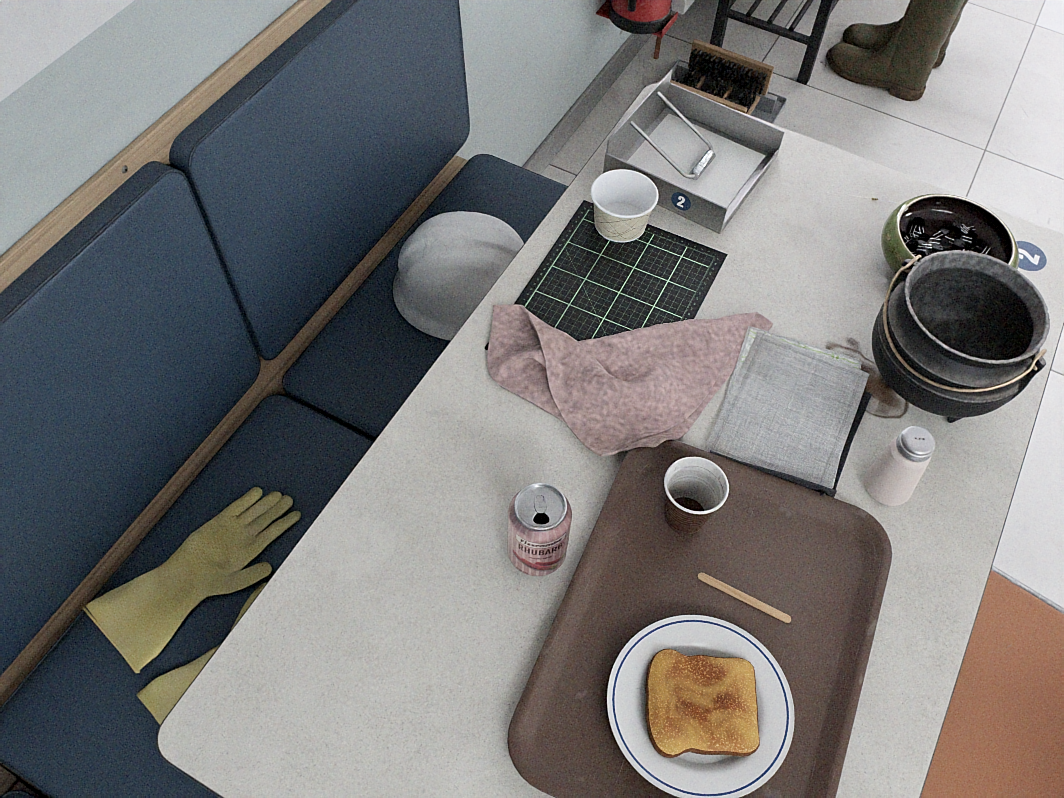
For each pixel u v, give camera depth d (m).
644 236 1.351
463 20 1.778
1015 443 1.183
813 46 2.608
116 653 1.295
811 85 2.708
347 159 1.501
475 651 1.018
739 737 0.947
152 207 1.172
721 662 0.988
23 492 1.158
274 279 1.449
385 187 1.631
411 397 1.194
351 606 1.042
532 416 1.184
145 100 1.152
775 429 1.176
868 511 1.125
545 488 1.003
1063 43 2.864
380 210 1.645
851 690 0.987
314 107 1.376
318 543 1.082
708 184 1.409
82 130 1.085
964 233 1.349
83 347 1.156
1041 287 1.327
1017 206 2.467
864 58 2.679
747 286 1.310
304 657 1.009
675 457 1.145
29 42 0.972
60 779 1.204
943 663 1.025
